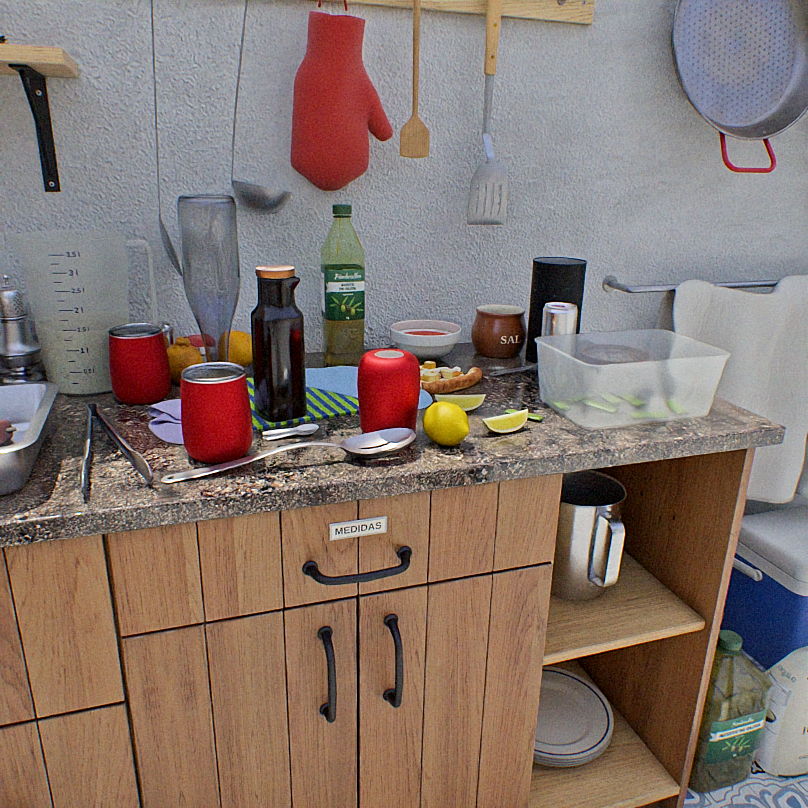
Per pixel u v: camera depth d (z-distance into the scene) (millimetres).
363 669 980
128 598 833
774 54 1491
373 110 1237
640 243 1579
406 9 1265
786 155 1627
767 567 1754
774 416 1725
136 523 790
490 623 1028
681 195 1573
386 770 1056
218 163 1249
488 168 1338
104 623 834
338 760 1019
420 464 908
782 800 1429
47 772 880
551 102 1407
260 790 991
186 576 848
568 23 1361
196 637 879
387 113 1313
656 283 1627
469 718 1076
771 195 1650
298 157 1238
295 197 1309
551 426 1048
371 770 1046
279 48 1220
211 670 902
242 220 1293
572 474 1351
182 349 1178
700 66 1440
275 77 1233
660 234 1588
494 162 1339
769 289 1740
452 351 1443
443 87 1330
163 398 1117
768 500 1766
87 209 1206
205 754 941
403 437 952
